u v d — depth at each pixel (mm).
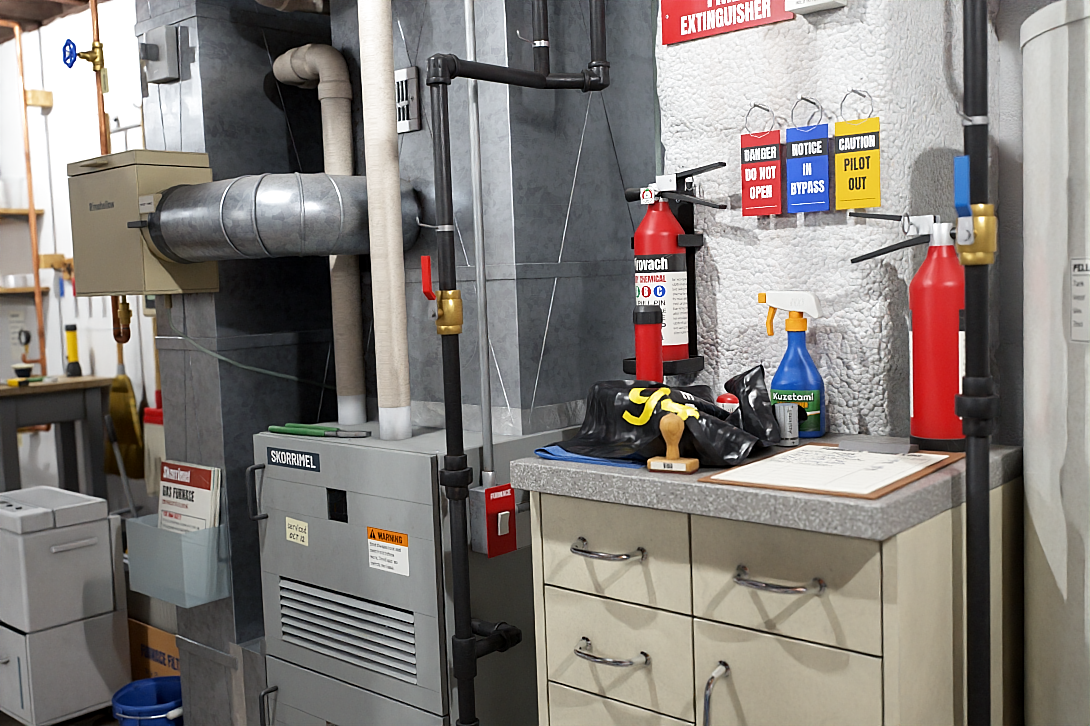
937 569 1298
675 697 1440
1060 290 1299
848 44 1641
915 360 1506
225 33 2322
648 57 2251
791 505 1253
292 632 2128
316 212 1956
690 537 1407
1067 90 1268
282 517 2118
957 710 1357
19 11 4374
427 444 1934
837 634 1273
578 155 2094
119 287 2239
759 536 1332
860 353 1672
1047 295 1326
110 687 2967
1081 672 1300
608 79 1861
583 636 1538
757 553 1336
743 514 1298
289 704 2156
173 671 2956
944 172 1764
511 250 1973
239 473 2376
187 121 2327
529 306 2002
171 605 2955
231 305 2350
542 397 2035
